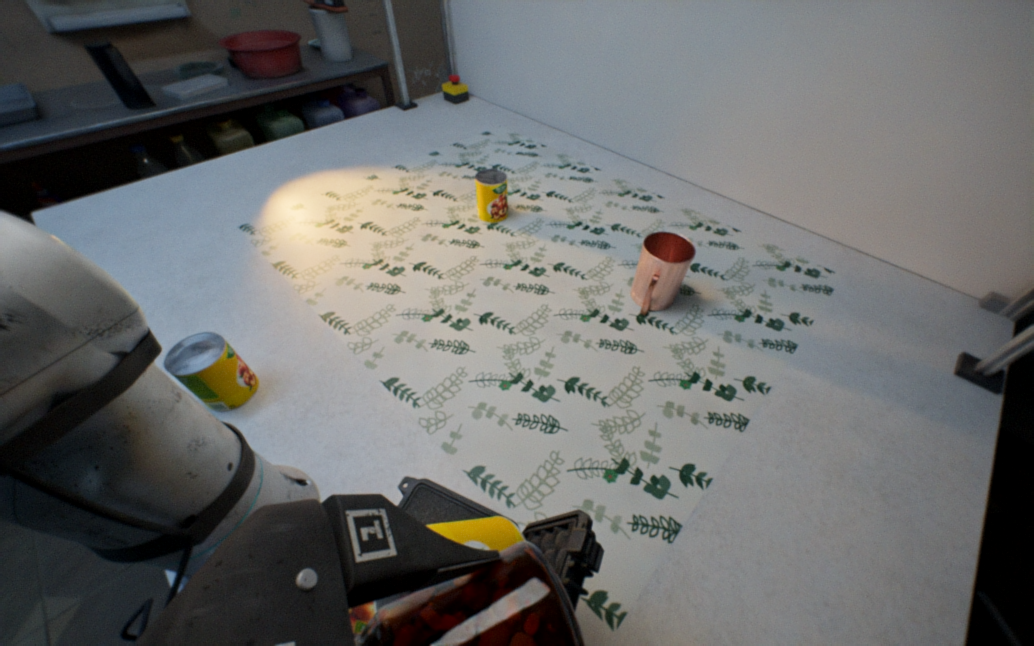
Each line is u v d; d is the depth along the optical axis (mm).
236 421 595
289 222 940
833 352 711
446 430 592
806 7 763
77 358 242
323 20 1523
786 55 822
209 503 353
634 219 981
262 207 982
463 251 881
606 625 440
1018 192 701
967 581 477
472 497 529
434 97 1509
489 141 1260
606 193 1062
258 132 1848
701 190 1085
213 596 95
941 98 705
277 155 1167
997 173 706
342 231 921
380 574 137
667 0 917
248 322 728
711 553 491
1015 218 719
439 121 1359
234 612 95
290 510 125
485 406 621
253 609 98
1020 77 635
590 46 1103
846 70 771
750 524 514
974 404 644
